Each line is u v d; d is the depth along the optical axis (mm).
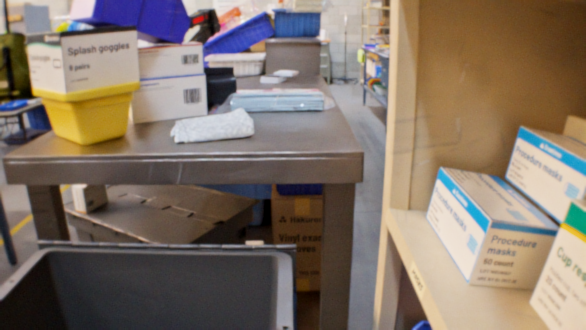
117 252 860
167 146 960
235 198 1453
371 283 2324
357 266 2492
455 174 632
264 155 911
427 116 664
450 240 579
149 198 1450
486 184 611
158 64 1169
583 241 408
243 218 1382
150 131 1092
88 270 872
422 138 675
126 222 1274
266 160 914
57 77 905
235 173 922
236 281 880
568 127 661
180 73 1200
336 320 1120
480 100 657
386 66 5185
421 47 632
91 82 933
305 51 2040
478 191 573
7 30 5372
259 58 2058
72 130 974
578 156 491
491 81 648
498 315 449
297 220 1495
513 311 460
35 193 999
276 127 1111
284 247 877
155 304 892
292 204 1476
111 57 958
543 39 627
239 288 884
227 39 2233
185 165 915
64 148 959
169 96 1199
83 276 876
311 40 2007
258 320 902
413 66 632
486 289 500
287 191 1488
